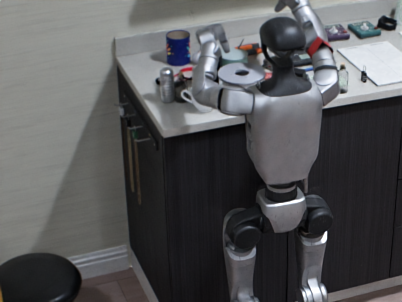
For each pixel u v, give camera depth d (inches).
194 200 133.57
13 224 148.93
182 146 128.42
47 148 144.85
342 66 133.08
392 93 137.12
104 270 159.80
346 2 153.22
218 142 130.40
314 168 139.13
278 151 118.09
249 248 127.67
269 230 124.89
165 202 132.70
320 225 127.88
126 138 146.11
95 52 140.18
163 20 142.08
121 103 144.55
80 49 138.93
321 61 119.69
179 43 137.46
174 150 128.23
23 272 137.56
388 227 150.57
